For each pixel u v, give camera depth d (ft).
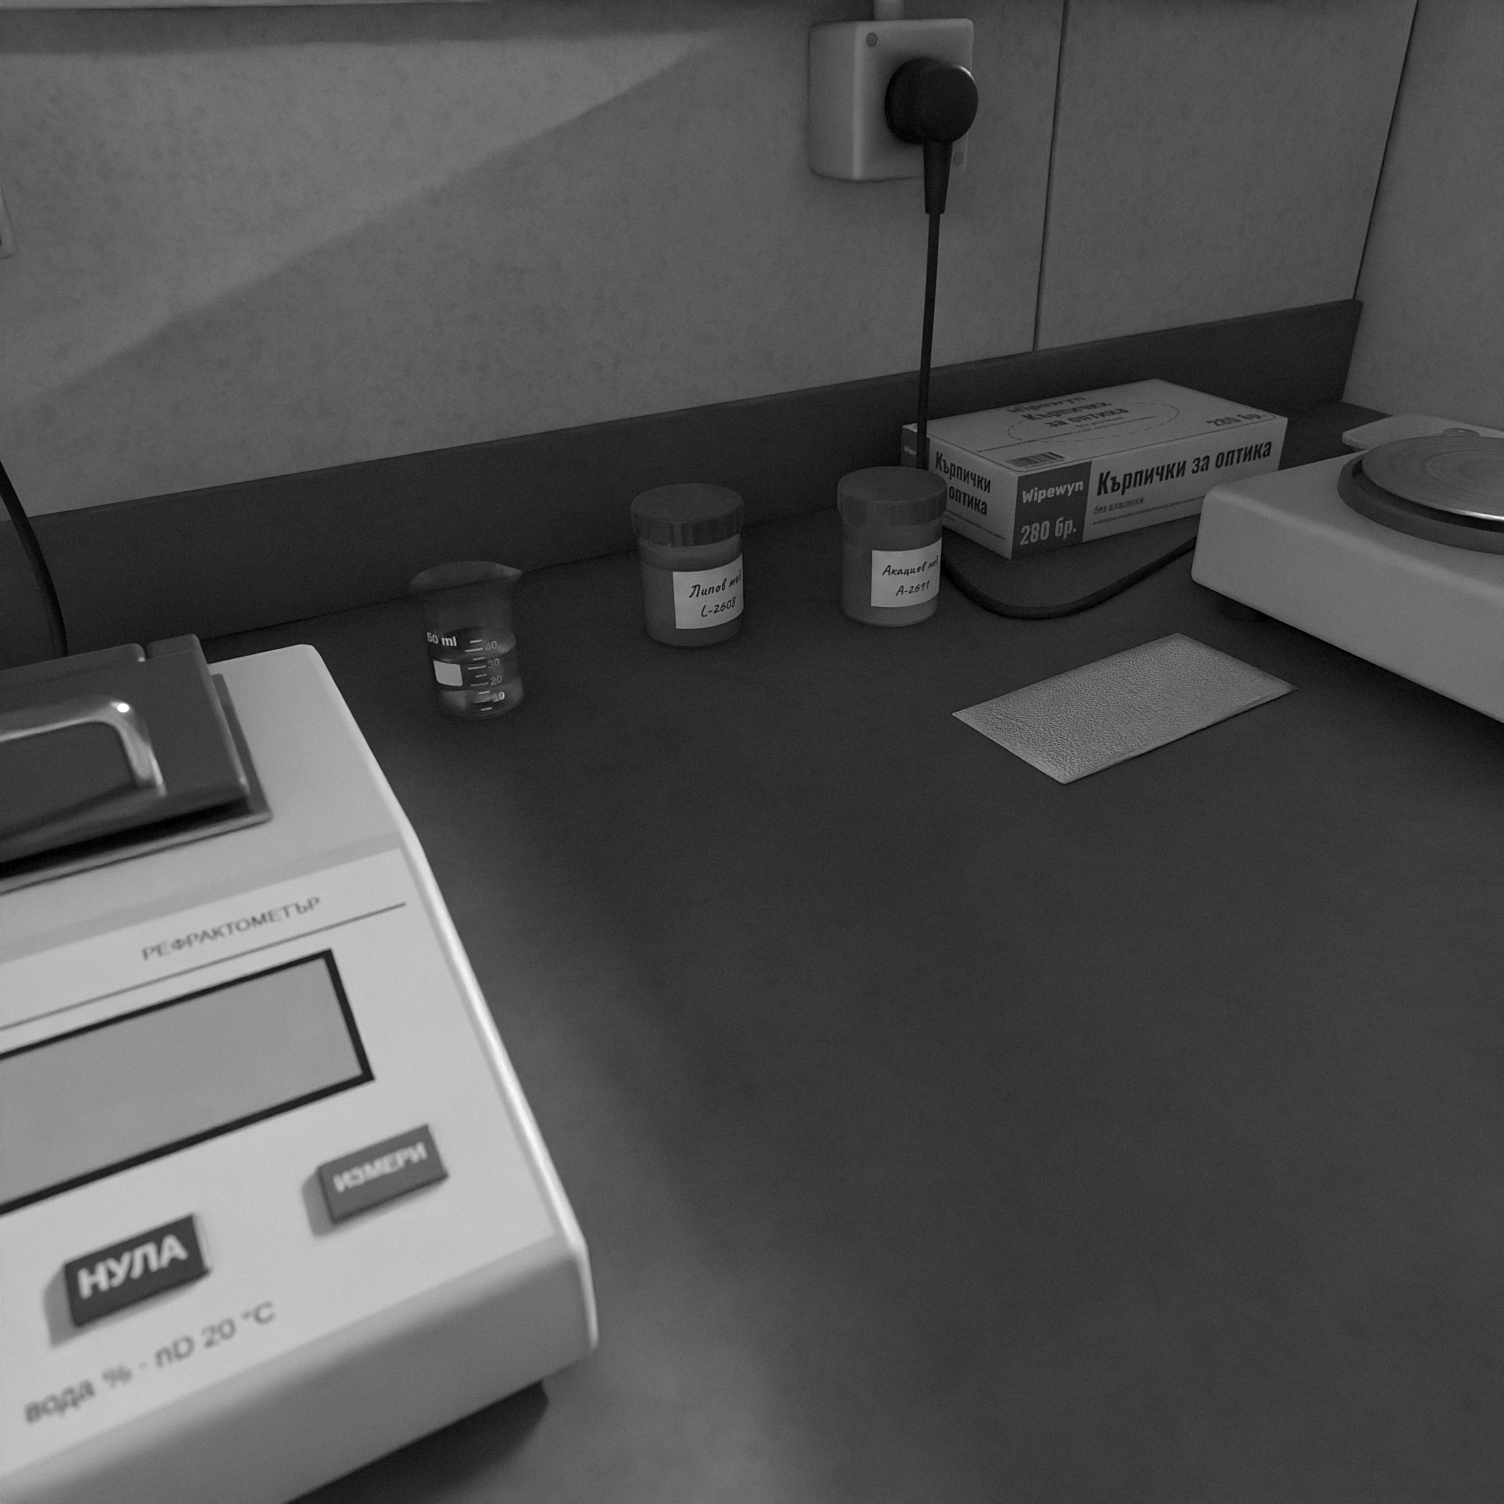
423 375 2.123
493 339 2.152
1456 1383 0.934
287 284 1.961
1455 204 2.919
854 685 1.915
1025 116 2.451
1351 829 1.557
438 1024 0.979
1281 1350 0.960
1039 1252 1.040
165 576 2.022
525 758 1.748
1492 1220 1.058
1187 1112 1.167
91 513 1.934
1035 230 2.582
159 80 1.766
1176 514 2.487
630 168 2.133
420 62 1.911
